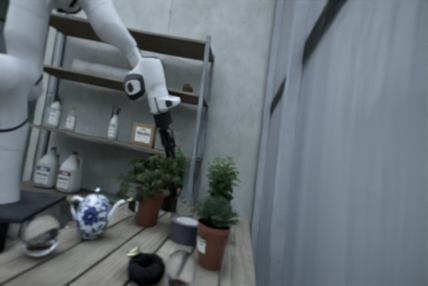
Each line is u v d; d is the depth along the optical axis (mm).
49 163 2258
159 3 2605
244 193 2338
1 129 862
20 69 855
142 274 546
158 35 2098
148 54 2575
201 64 2496
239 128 2394
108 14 970
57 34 2714
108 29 979
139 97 1000
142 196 831
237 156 2374
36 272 541
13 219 769
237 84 2433
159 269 572
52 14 2227
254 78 2417
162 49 2376
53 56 2699
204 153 2417
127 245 732
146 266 623
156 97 977
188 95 2047
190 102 2331
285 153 1112
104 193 2289
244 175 2351
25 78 876
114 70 2287
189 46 2167
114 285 535
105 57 2630
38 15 928
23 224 2581
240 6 2495
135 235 830
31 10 910
